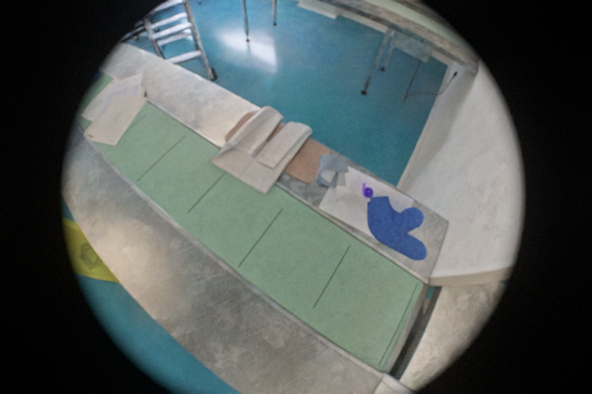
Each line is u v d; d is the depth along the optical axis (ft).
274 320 1.806
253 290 1.898
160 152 2.455
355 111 6.335
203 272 1.937
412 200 2.370
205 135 2.583
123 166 2.351
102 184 2.238
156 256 1.963
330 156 2.434
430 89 7.131
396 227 2.153
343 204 2.302
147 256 1.956
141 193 2.220
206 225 2.125
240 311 1.820
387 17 4.357
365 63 7.454
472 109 3.379
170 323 1.729
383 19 4.300
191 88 2.935
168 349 3.574
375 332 1.796
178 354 3.557
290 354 1.696
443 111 5.479
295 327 1.791
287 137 2.546
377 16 4.323
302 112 6.187
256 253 2.040
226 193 2.281
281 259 2.030
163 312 1.761
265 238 2.104
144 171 2.338
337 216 2.241
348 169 2.492
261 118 2.641
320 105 6.350
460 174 2.667
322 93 6.581
